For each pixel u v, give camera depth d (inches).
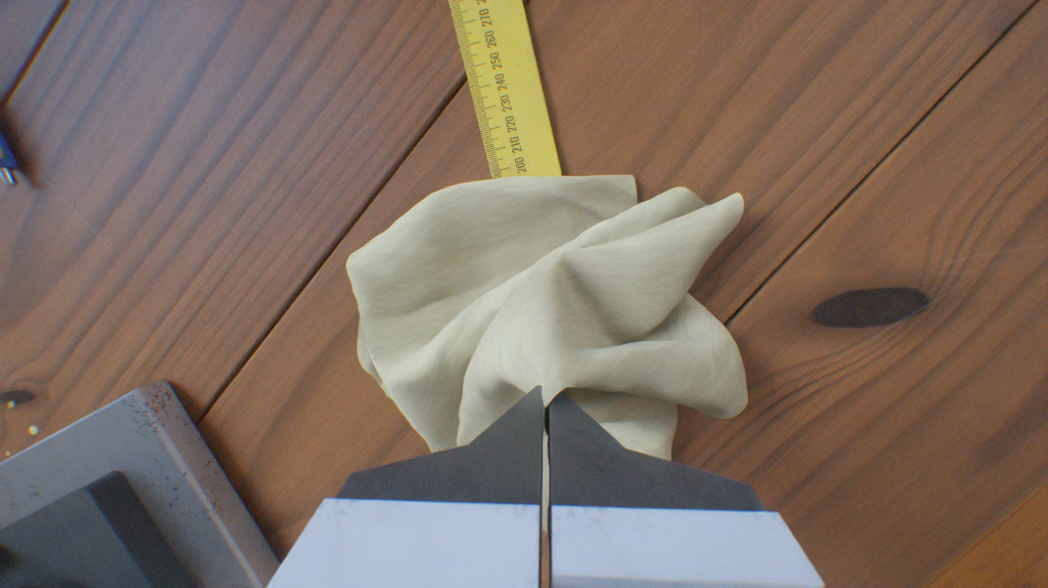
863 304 7.34
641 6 6.94
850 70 6.90
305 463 8.29
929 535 7.80
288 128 7.47
